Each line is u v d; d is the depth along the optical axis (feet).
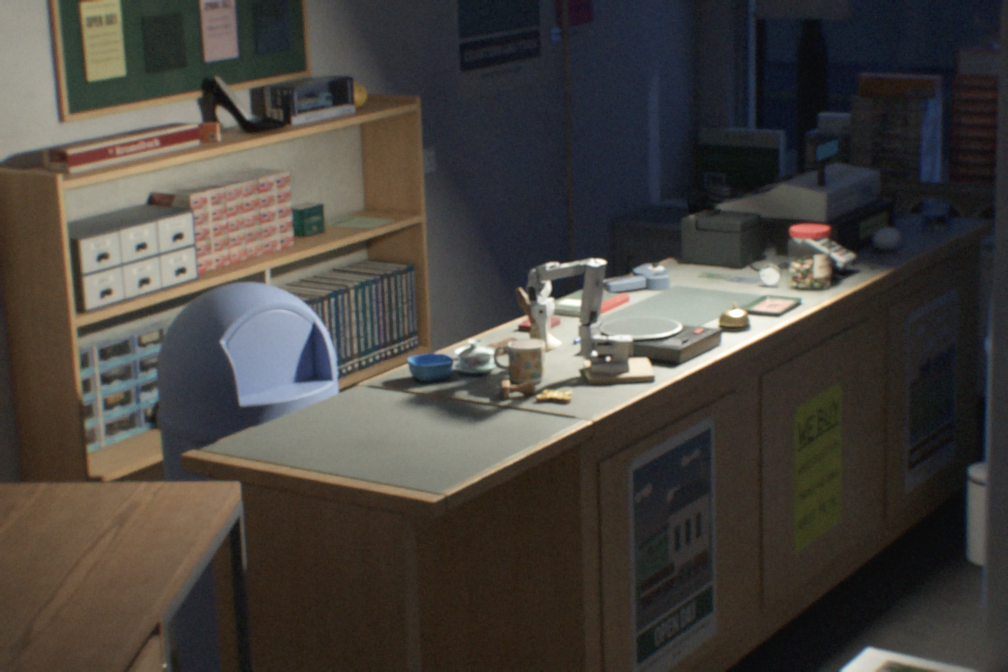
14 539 11.537
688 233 18.889
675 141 27.754
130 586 10.744
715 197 26.536
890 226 19.874
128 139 18.086
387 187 21.695
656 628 15.467
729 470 16.246
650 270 18.160
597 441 14.455
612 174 26.411
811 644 17.844
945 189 24.333
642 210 26.961
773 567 17.152
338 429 14.145
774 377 16.770
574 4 25.162
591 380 15.012
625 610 15.023
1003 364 10.353
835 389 17.847
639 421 14.949
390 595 12.922
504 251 24.433
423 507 12.604
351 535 12.995
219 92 19.458
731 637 16.664
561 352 15.980
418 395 14.918
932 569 19.503
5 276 17.677
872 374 18.587
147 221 18.116
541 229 25.087
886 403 18.919
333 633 13.277
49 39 17.905
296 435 14.042
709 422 15.852
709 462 15.927
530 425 14.069
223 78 19.791
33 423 17.907
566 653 14.734
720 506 16.178
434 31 22.736
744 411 16.422
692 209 26.417
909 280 19.092
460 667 15.335
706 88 28.033
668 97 27.452
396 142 21.491
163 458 16.726
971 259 20.410
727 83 27.835
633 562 15.045
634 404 14.600
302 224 20.522
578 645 14.659
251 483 13.391
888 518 19.220
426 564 15.295
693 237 18.870
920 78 25.784
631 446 14.845
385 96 21.435
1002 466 10.482
